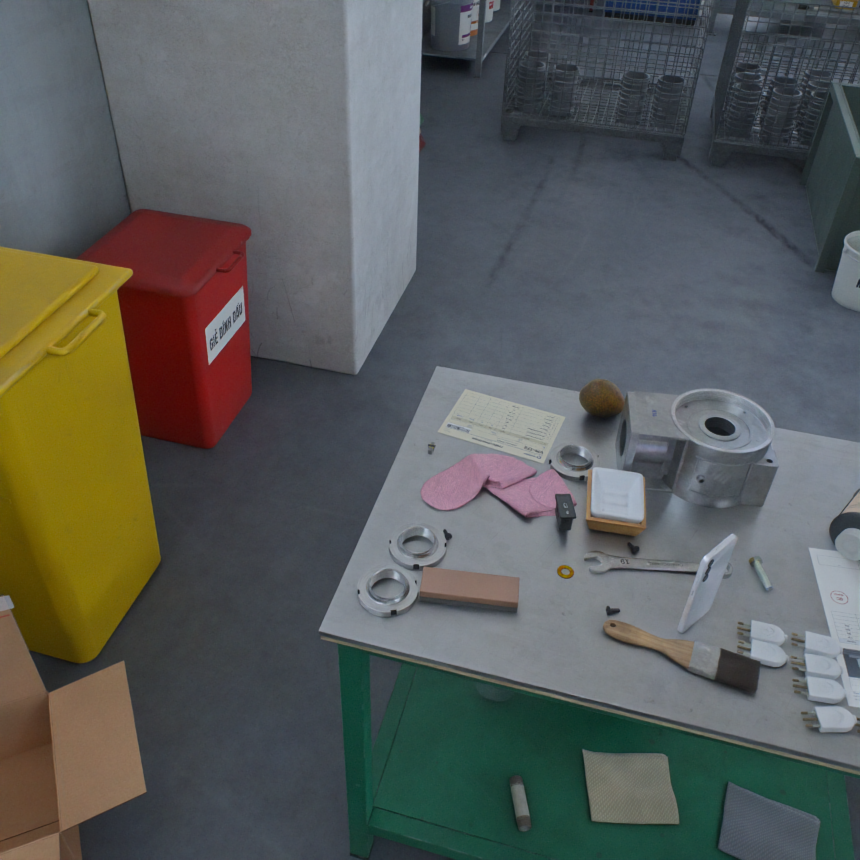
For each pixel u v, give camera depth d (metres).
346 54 2.343
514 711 1.847
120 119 2.658
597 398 1.606
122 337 1.885
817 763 1.130
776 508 1.473
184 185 2.744
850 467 1.561
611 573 1.351
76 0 2.412
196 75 2.499
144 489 2.146
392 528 1.415
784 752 1.132
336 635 1.248
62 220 2.534
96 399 1.835
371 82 2.582
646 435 1.422
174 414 2.648
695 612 1.249
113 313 1.826
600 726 1.824
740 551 1.394
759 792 1.719
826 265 3.687
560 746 1.786
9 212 2.310
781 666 1.224
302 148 2.550
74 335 1.704
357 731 1.440
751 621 1.270
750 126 4.492
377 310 3.145
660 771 1.743
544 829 1.651
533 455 1.564
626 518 1.382
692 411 1.501
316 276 2.822
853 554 1.348
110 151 2.700
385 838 1.665
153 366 2.530
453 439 1.595
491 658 1.223
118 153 2.744
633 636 1.241
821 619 1.291
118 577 2.114
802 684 1.202
